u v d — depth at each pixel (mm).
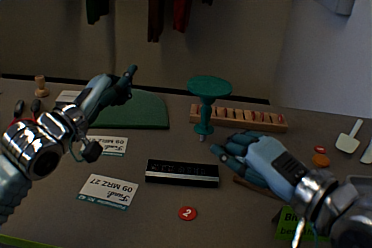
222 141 724
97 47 2621
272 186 329
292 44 2201
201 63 2648
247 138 367
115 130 723
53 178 563
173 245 465
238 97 2814
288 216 473
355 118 895
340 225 261
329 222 275
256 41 2489
